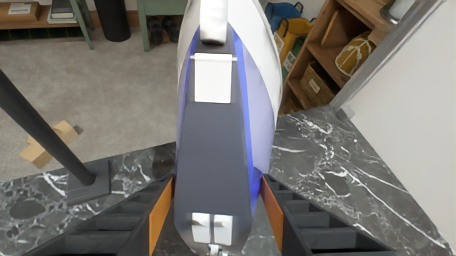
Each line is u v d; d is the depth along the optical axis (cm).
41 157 95.9
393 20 67.0
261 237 34.9
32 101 118.3
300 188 41.6
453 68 35.5
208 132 10.6
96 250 7.8
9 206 30.9
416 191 44.0
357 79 49.8
